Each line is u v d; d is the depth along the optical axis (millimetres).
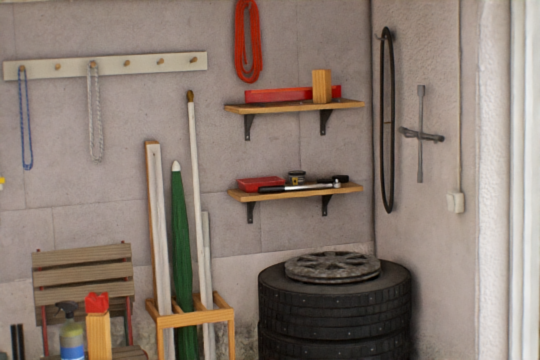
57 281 3819
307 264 3960
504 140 3463
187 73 4057
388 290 3762
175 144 4083
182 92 4062
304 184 4217
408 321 3899
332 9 4206
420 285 3982
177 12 4010
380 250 4356
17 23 3829
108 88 3968
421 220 3924
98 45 3933
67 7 3877
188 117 4083
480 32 3379
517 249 3509
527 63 3402
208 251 4137
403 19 3951
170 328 4019
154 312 3946
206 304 4080
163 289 4010
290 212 4275
